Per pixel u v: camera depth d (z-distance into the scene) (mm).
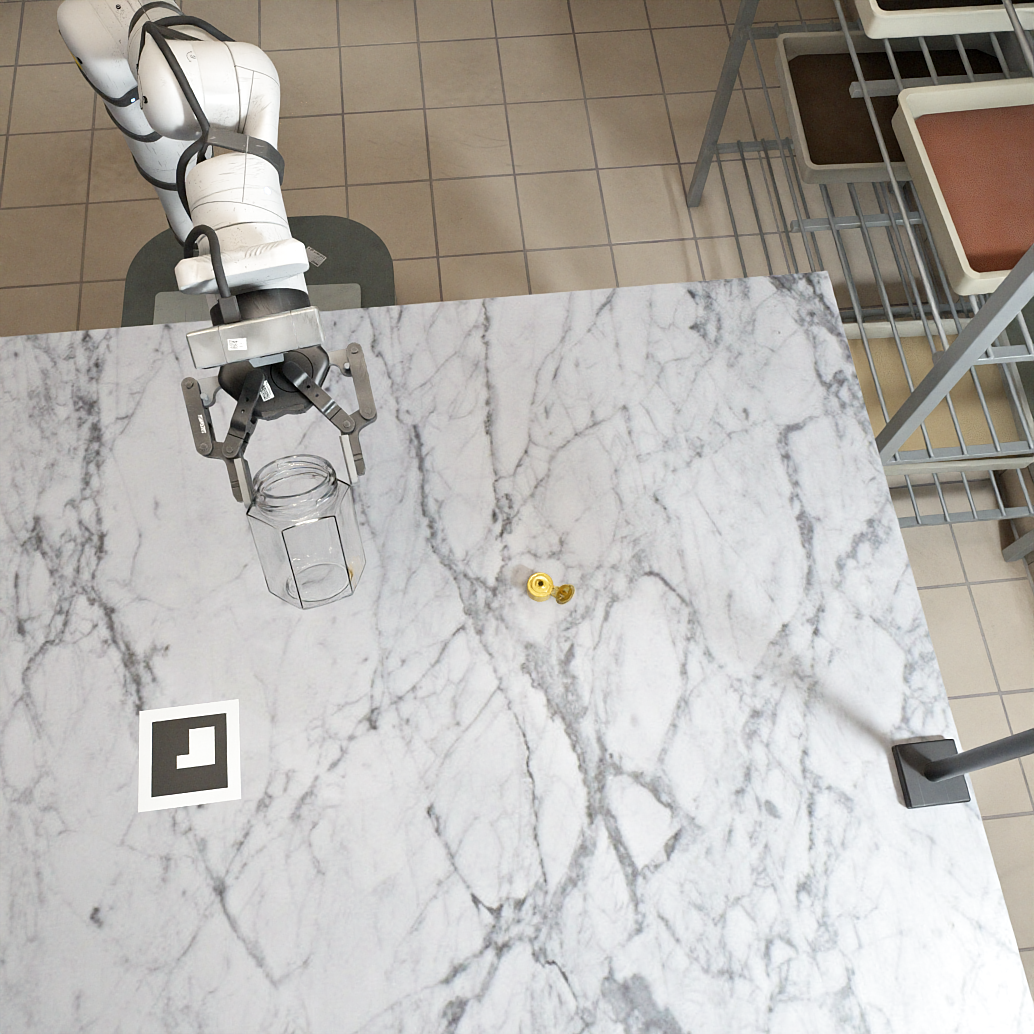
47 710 952
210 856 905
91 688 962
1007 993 876
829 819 930
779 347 1130
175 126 725
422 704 963
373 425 1079
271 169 737
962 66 1671
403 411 1087
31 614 989
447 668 977
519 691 970
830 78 1654
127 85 977
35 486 1042
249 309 707
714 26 2365
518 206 2146
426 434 1077
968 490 1686
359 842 913
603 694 971
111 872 898
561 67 2303
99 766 933
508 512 1043
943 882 911
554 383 1105
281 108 2235
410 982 869
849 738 960
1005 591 1828
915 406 1192
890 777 947
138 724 949
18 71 2259
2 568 1007
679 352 1125
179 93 709
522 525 1038
